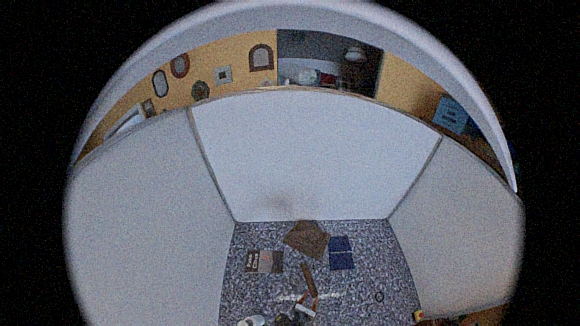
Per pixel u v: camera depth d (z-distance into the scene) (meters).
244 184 0.776
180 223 0.439
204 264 0.596
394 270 0.817
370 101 0.377
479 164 0.220
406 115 0.386
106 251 0.116
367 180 0.777
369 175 0.744
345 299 0.719
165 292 0.302
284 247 0.956
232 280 0.784
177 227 0.420
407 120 0.418
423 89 0.493
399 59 0.363
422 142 0.495
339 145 0.593
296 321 0.429
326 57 1.040
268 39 0.373
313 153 0.635
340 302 0.709
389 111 0.407
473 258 0.286
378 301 0.682
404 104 0.691
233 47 0.383
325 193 0.873
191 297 0.441
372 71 1.161
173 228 0.396
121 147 0.134
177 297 0.356
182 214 0.452
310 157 0.655
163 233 0.341
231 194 0.833
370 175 0.743
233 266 0.847
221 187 0.775
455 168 0.383
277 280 0.803
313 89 0.364
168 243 0.363
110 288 0.104
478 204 0.266
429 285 0.578
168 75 0.381
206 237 0.642
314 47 0.763
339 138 0.562
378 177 0.752
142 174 0.232
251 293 0.740
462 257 0.360
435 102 0.535
